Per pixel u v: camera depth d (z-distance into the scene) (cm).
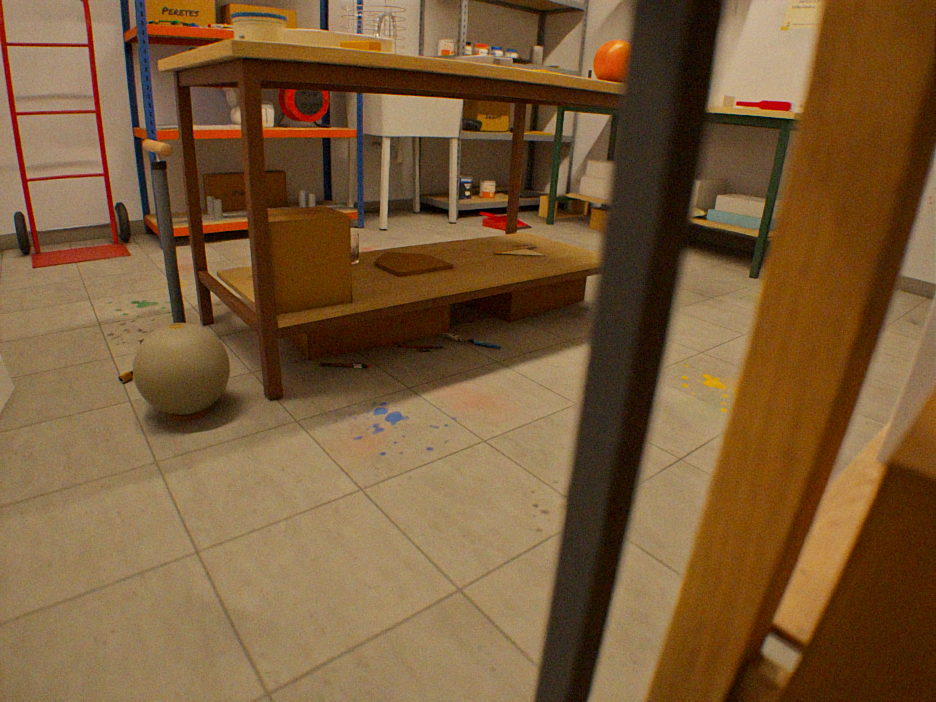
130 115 266.5
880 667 35.1
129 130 268.5
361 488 104.4
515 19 394.7
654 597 83.4
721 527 44.2
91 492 96.5
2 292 192.8
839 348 34.7
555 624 42.0
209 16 260.3
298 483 104.4
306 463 110.4
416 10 345.1
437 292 154.2
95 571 79.8
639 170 28.5
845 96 31.3
